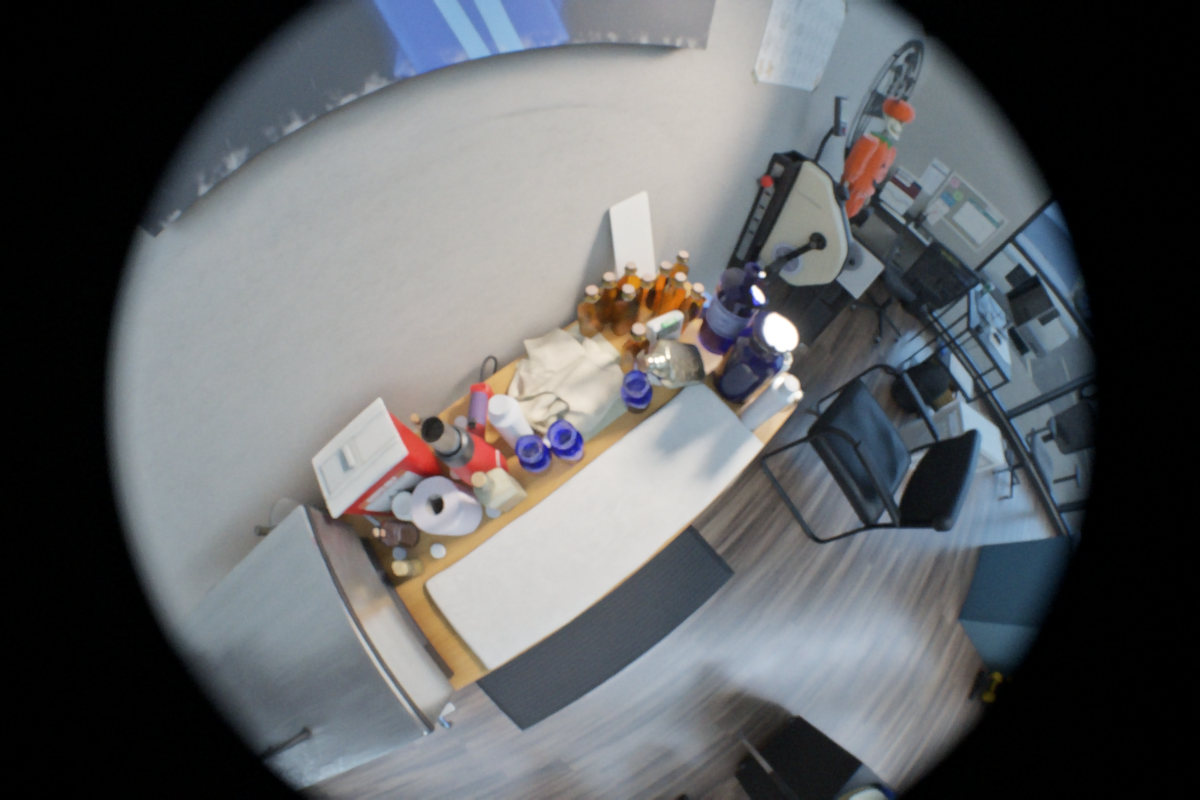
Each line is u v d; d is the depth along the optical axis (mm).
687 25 237
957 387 1333
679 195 647
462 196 349
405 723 213
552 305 691
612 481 561
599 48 255
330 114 155
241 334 228
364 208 263
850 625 1117
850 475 1015
